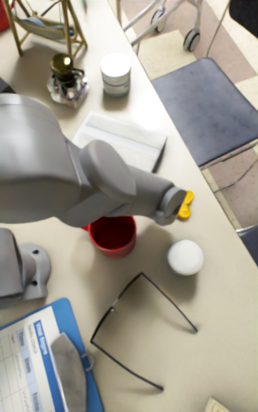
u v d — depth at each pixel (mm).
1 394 387
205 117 939
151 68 1631
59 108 591
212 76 1003
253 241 759
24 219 163
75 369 388
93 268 453
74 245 470
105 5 713
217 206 492
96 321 422
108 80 557
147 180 274
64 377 385
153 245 467
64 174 141
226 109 948
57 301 432
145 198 268
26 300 437
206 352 403
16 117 142
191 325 407
